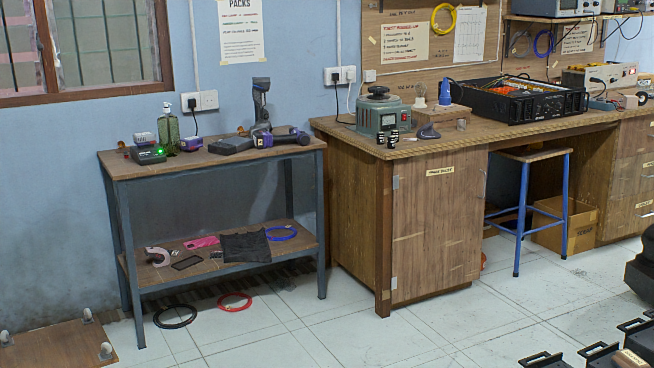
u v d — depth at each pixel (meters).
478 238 3.154
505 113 3.120
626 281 3.171
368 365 2.667
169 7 2.854
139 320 2.768
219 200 3.238
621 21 4.236
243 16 3.023
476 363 2.668
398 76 3.509
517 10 3.646
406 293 3.033
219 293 3.277
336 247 3.443
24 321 2.950
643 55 4.435
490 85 3.488
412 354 2.737
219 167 2.743
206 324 2.995
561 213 3.573
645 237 3.134
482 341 2.822
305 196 3.471
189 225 3.200
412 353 2.744
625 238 3.819
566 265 3.510
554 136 3.223
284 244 3.096
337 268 3.523
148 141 2.701
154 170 2.593
